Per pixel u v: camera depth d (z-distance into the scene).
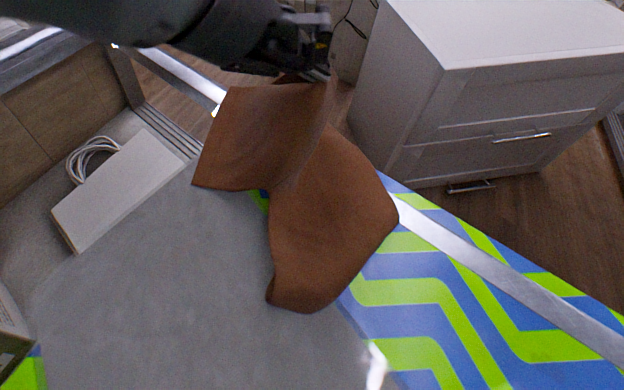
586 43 0.799
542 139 1.035
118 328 0.253
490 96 0.828
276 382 0.230
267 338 0.249
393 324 0.257
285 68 0.262
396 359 0.240
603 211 1.105
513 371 0.236
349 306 0.266
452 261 0.293
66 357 0.240
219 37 0.177
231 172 0.348
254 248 0.300
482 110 0.870
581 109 0.947
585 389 0.229
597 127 1.399
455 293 0.274
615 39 0.814
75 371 0.234
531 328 0.255
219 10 0.170
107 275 0.282
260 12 0.191
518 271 0.287
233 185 0.335
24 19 0.128
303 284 0.259
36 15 0.124
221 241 0.305
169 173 0.626
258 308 0.264
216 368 0.235
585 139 1.348
